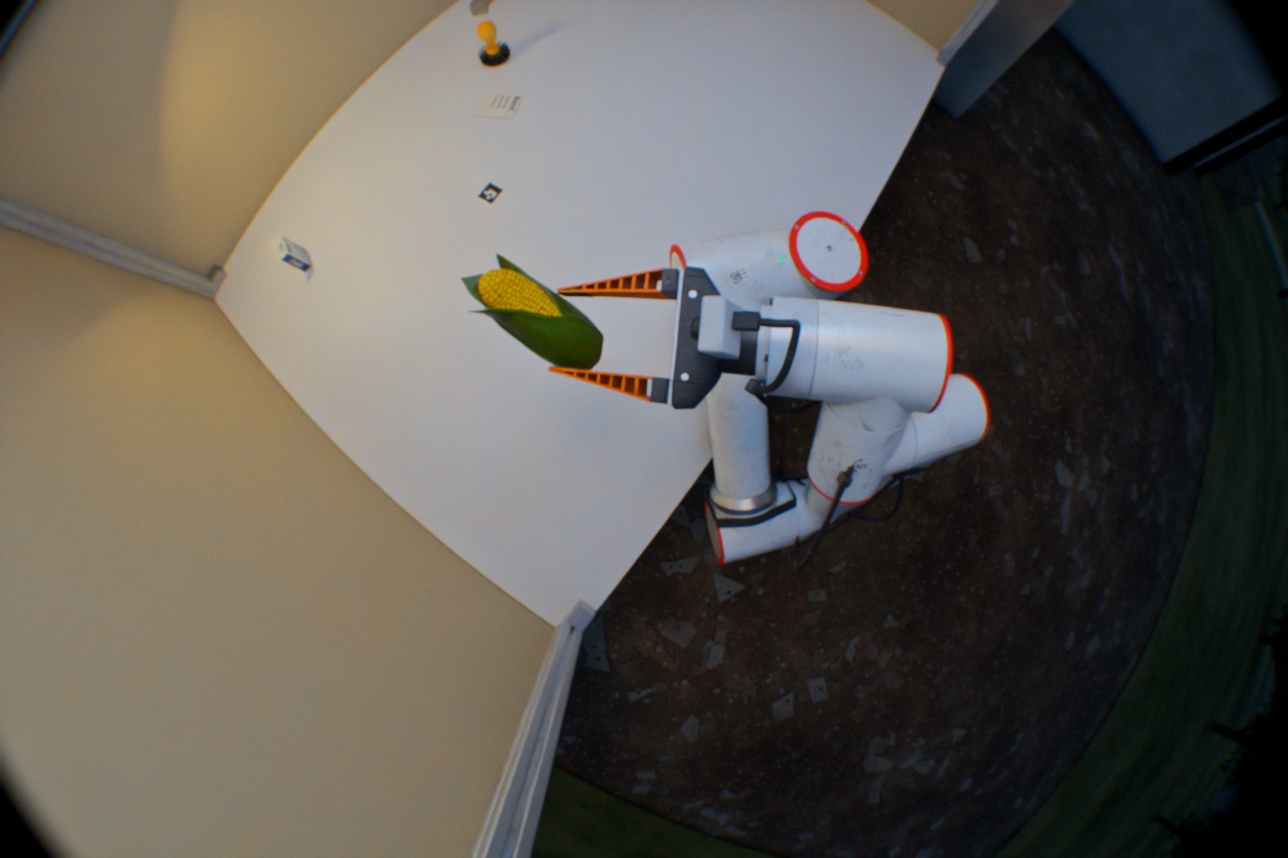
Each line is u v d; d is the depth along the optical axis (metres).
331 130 0.787
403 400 0.749
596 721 1.464
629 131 0.778
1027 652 1.454
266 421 0.601
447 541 0.735
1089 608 1.457
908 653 1.470
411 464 0.743
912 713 1.450
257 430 0.558
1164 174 1.655
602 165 0.773
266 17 0.430
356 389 0.751
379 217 0.771
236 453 0.468
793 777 1.438
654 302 0.757
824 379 0.286
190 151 0.494
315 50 0.603
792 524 0.667
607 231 0.765
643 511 0.738
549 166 0.774
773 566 1.499
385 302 0.760
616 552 0.734
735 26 0.798
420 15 0.762
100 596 0.147
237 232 0.754
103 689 0.097
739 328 0.264
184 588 0.242
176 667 0.176
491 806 0.279
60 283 0.254
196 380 0.497
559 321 0.364
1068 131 1.634
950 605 1.480
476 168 0.775
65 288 0.265
